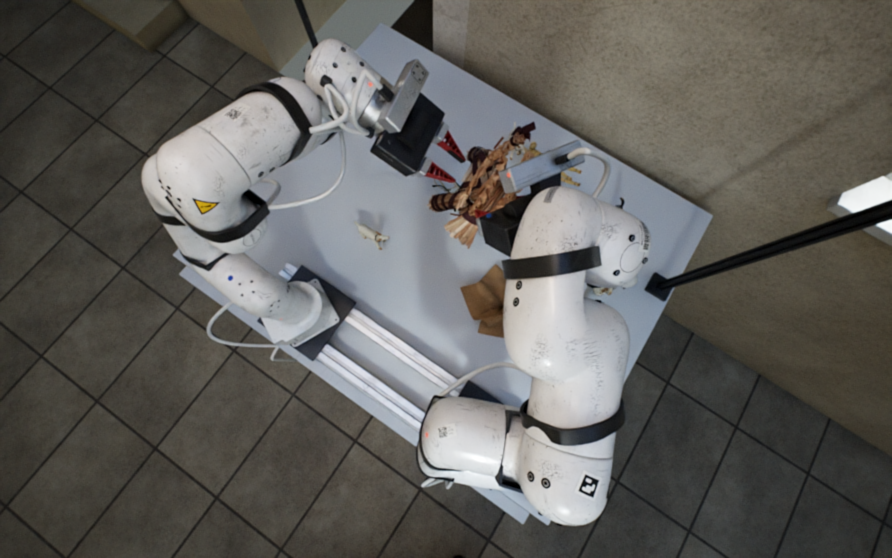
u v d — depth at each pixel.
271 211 0.967
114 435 1.534
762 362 1.557
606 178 0.365
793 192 0.845
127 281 1.683
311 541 1.463
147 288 1.678
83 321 1.637
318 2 1.922
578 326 0.272
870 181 0.732
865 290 0.954
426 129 0.518
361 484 1.514
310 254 0.943
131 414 1.554
